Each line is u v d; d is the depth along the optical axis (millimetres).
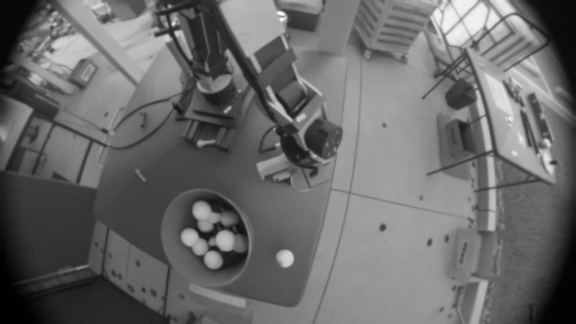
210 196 387
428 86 1432
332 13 479
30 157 1070
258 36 178
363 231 1139
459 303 939
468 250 907
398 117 1331
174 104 483
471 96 1087
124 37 1716
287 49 220
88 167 1238
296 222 474
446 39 1315
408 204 1174
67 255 800
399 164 1241
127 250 1078
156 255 444
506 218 1098
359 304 1015
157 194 487
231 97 481
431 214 1151
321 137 284
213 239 421
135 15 1777
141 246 448
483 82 629
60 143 1315
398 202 1179
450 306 942
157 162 510
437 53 1590
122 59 888
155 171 503
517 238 1038
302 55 598
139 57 1553
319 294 1045
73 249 859
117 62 860
